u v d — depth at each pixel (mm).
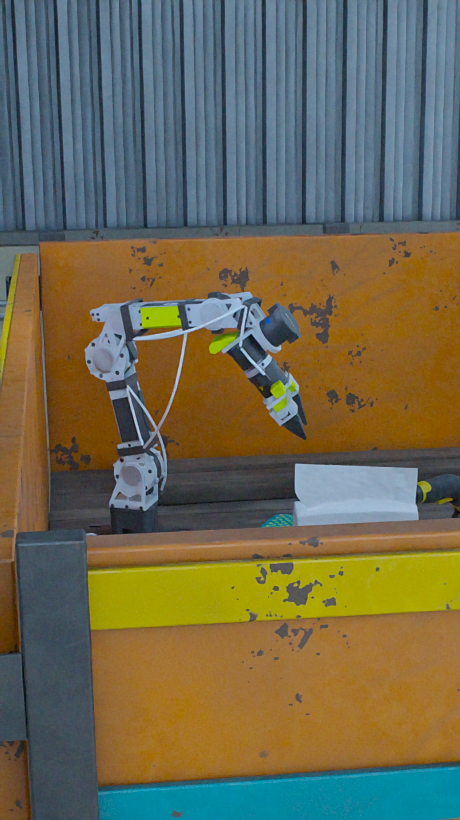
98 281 3197
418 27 6755
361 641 1283
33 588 1197
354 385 3346
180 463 3190
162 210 6853
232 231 6871
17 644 1291
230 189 6861
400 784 1321
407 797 1326
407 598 1262
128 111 6689
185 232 6845
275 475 3094
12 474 1514
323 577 1246
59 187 6787
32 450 2023
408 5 6691
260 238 3212
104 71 6619
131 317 2668
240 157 6819
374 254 3254
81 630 1214
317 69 6734
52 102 6660
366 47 6730
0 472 1521
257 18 6654
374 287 3278
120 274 3198
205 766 1303
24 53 6550
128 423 2737
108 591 1226
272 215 6925
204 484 3063
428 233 3258
